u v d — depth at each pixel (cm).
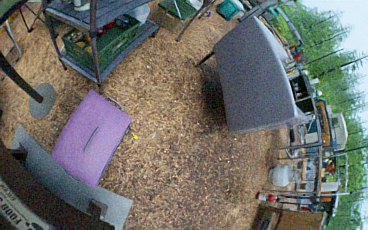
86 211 49.1
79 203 48.4
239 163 120.6
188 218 81.7
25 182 17.3
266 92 52.8
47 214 16.4
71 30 37.4
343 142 198.1
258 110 57.1
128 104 78.6
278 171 137.5
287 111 44.1
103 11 27.4
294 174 128.4
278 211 102.7
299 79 163.4
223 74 79.3
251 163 131.8
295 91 168.5
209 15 154.5
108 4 29.3
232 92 72.6
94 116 43.5
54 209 21.6
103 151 42.9
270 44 48.5
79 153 37.4
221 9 174.5
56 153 31.8
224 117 121.1
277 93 47.9
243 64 64.1
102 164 41.8
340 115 226.0
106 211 55.6
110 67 62.0
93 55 36.2
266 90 52.8
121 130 48.4
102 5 27.2
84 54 43.4
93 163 39.6
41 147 42.3
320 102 111.4
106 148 43.8
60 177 46.2
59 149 32.9
